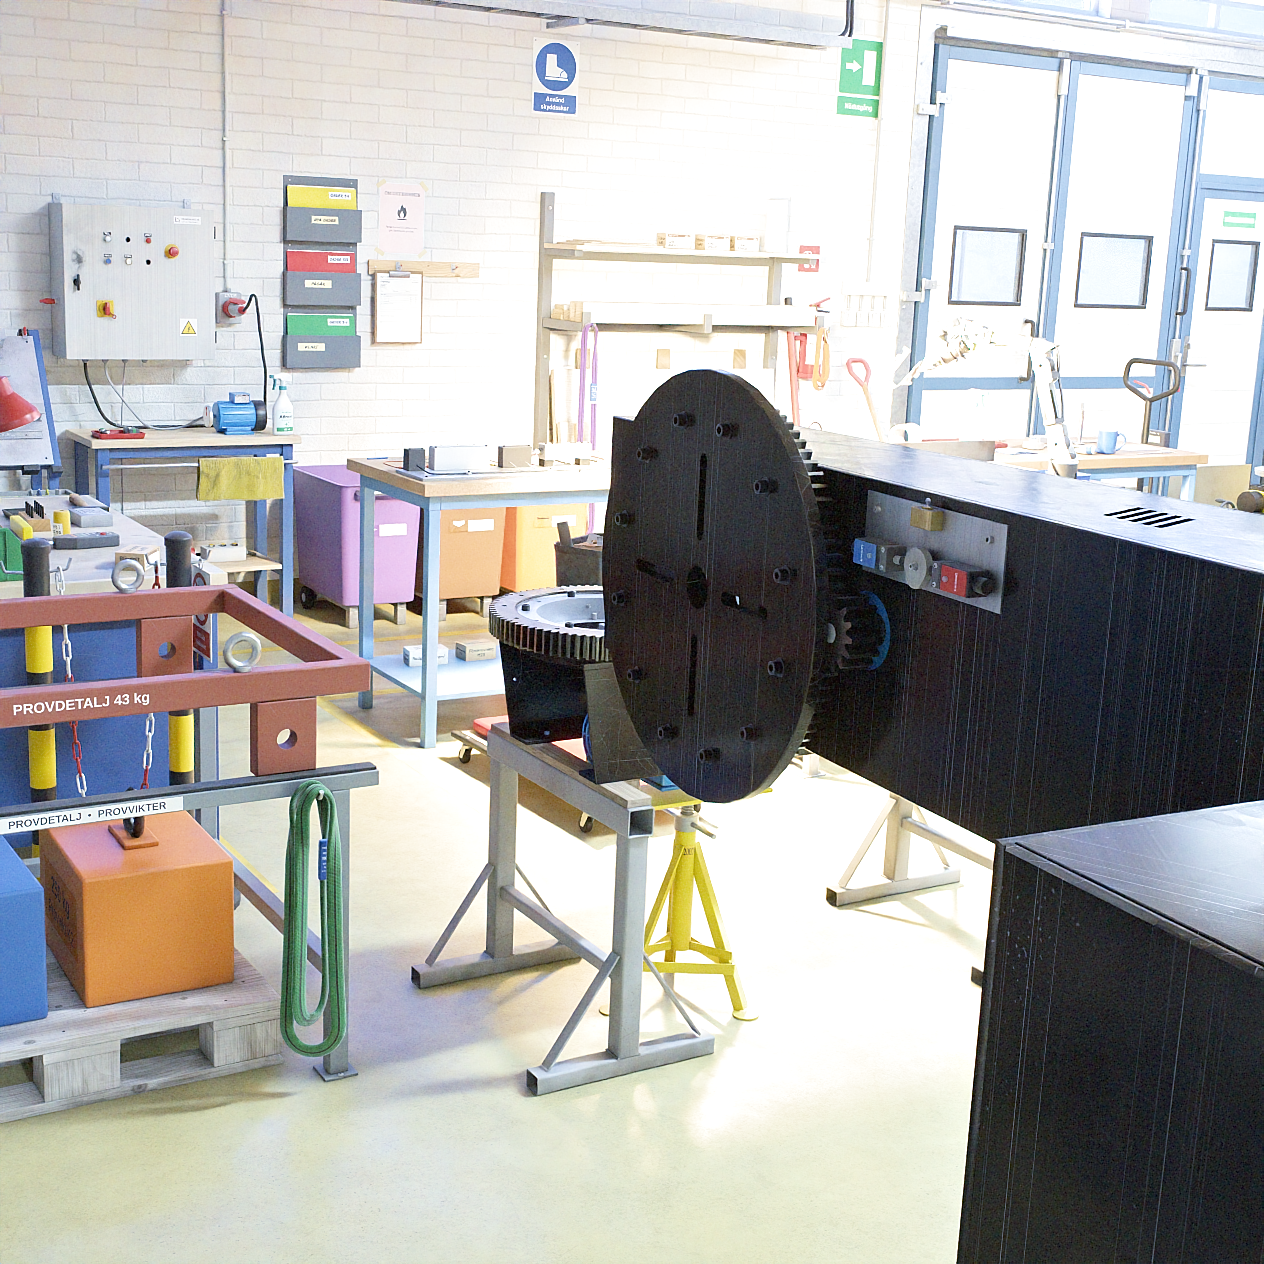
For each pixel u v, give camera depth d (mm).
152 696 3190
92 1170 3143
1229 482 10965
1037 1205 845
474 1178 3172
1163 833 876
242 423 7273
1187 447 10714
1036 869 830
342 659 3409
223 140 7310
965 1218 899
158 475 7467
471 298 8044
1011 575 1947
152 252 7022
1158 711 1758
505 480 5696
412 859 4757
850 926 4423
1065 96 9623
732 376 2317
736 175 8640
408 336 7880
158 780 4512
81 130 7016
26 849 4706
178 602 3975
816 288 9030
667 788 3773
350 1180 3147
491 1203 3093
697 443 2402
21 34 6827
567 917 4401
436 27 7688
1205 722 1703
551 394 8363
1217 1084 735
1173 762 1744
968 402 9731
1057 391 10060
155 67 7112
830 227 8996
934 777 2097
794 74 8691
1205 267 10469
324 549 7488
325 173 7568
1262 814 913
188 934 3525
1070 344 10035
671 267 8558
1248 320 10758
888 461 2352
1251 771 1654
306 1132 3307
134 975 3486
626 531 2608
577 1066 3529
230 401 7264
